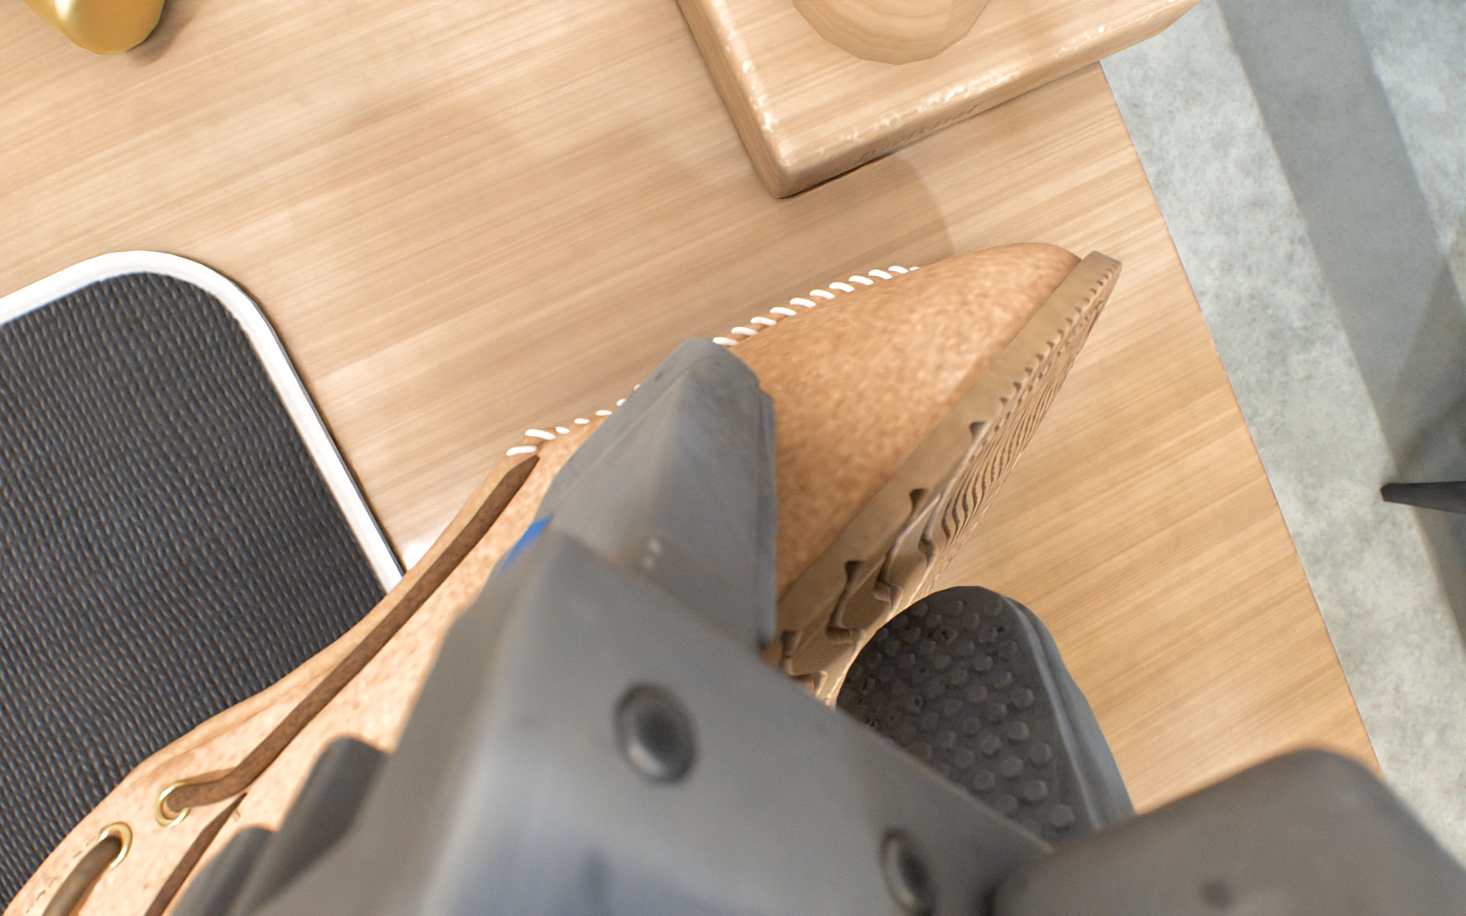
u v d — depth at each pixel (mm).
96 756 155
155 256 153
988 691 104
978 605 116
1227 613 198
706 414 73
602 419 121
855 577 97
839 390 105
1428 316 1202
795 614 95
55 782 154
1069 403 188
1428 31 1181
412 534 166
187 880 99
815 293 129
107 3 137
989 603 113
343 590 161
